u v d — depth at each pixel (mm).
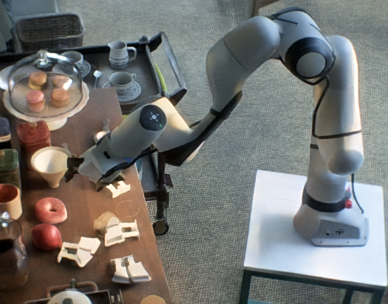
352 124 1920
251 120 3969
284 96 4143
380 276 2094
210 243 3300
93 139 2425
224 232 3353
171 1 4879
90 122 2490
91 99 2585
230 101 1810
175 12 4775
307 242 2181
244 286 2161
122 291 1966
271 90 4180
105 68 3045
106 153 1844
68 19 4415
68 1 4829
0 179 2138
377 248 2174
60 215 2135
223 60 1772
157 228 3278
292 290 3119
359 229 2160
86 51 3102
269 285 3135
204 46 4489
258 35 1744
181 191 3540
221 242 3307
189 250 3264
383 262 2134
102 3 4825
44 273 1999
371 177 3669
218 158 3729
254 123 3951
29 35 4397
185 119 3952
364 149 3828
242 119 3972
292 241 2182
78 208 2188
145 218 2169
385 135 3922
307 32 1748
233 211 3455
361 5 4953
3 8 683
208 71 1801
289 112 4035
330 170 1953
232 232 3355
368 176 3674
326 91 1830
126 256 2058
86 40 4487
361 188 2364
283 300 3078
